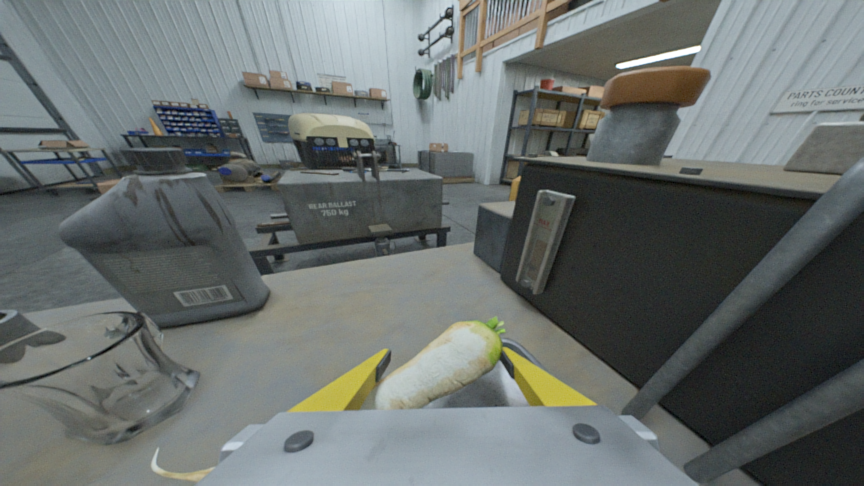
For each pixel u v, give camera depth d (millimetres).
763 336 149
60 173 4066
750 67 1916
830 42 1610
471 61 4930
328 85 6281
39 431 183
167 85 5197
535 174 281
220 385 221
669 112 219
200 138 5818
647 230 192
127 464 167
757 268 122
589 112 4875
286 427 64
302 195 1288
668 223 179
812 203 126
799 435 122
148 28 4734
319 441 59
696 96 208
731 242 152
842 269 120
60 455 170
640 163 238
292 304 329
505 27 3924
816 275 127
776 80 1823
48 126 4058
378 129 7294
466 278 406
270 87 5579
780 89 1817
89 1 4336
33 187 3639
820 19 1623
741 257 150
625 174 192
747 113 1978
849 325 122
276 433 62
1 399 203
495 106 4564
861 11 1502
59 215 2626
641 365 220
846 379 106
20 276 1550
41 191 3547
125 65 4844
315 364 244
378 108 7025
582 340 274
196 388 217
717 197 154
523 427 64
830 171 206
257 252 1360
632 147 232
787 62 1765
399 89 6982
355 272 412
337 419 68
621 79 218
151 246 232
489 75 4558
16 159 3045
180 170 225
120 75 4881
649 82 204
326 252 2013
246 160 4459
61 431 183
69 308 307
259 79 5466
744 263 149
